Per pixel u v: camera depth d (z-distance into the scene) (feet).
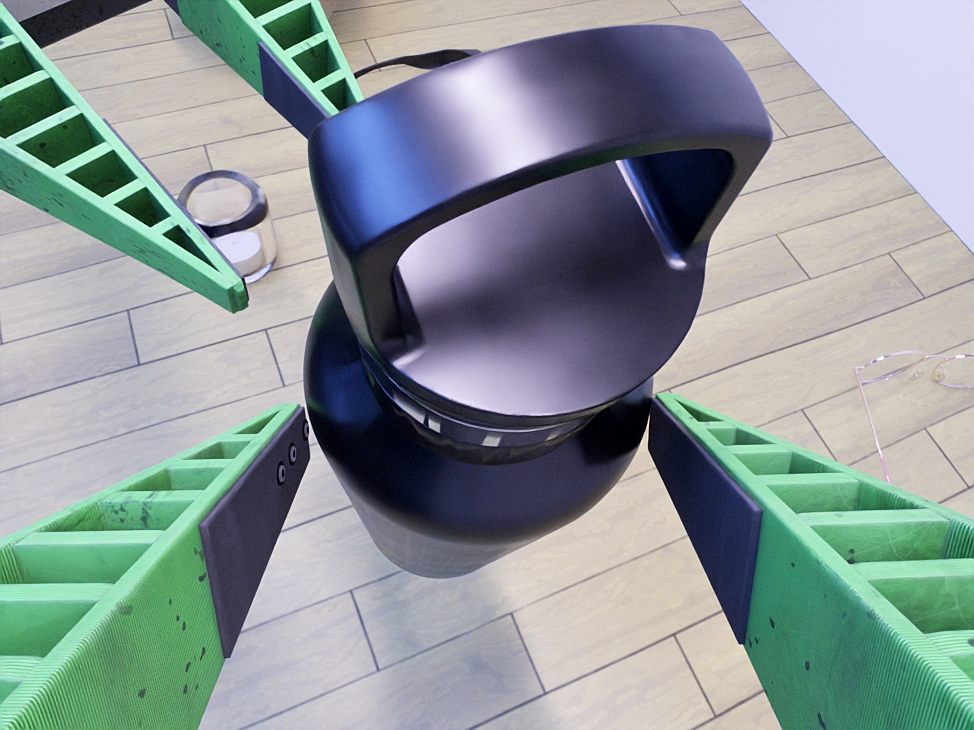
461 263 0.289
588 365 0.279
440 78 0.214
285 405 0.442
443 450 0.376
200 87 2.092
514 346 0.279
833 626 0.225
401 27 2.329
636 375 0.280
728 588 0.313
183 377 1.609
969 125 1.961
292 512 1.478
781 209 2.077
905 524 0.261
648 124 0.213
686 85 0.224
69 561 0.263
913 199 2.160
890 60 2.124
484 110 0.209
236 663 1.322
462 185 0.204
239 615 0.315
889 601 0.225
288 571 1.417
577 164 0.211
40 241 1.758
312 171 0.221
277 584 1.402
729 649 1.425
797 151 2.216
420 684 1.336
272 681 1.313
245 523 0.327
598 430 0.409
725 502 0.314
